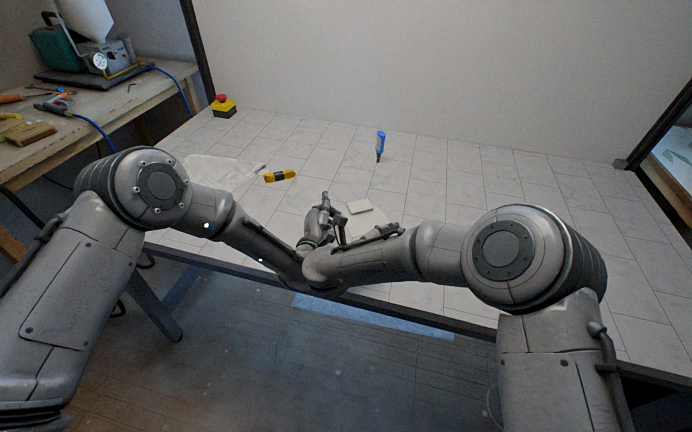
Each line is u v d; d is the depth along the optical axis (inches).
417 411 46.29
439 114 43.36
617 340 23.72
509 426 8.34
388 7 36.39
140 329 54.24
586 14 32.23
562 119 39.62
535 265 8.82
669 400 27.69
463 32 36.11
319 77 44.31
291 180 37.18
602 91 36.44
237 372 49.56
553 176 39.33
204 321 55.66
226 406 46.06
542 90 38.00
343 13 38.04
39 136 40.72
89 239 10.91
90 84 51.80
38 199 61.13
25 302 9.45
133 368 49.55
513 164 41.08
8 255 39.52
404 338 54.40
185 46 63.22
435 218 33.05
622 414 7.06
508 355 8.95
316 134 45.39
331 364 50.86
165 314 47.73
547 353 8.19
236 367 50.10
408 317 27.20
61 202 65.48
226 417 45.04
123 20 62.78
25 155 38.22
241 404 46.30
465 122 43.15
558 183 38.27
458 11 34.90
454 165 40.51
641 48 32.90
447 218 33.11
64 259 10.36
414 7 35.73
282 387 48.15
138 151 12.46
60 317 9.85
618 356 22.82
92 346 10.76
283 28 41.08
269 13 40.28
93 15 48.65
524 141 42.78
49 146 40.15
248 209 33.25
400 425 44.93
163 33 62.51
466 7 34.46
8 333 8.94
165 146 41.87
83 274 10.56
